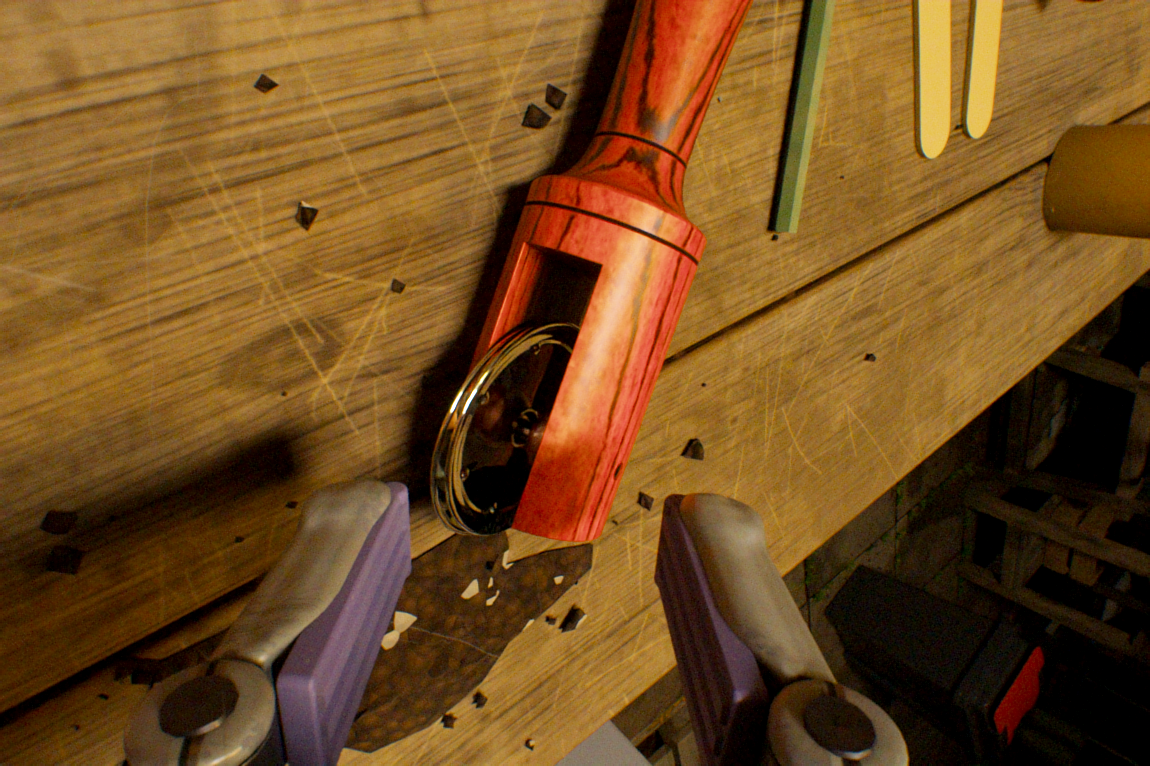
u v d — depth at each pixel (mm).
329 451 137
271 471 131
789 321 215
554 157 149
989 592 2845
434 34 127
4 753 116
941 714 1858
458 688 170
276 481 132
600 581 195
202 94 108
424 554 157
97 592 119
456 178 137
